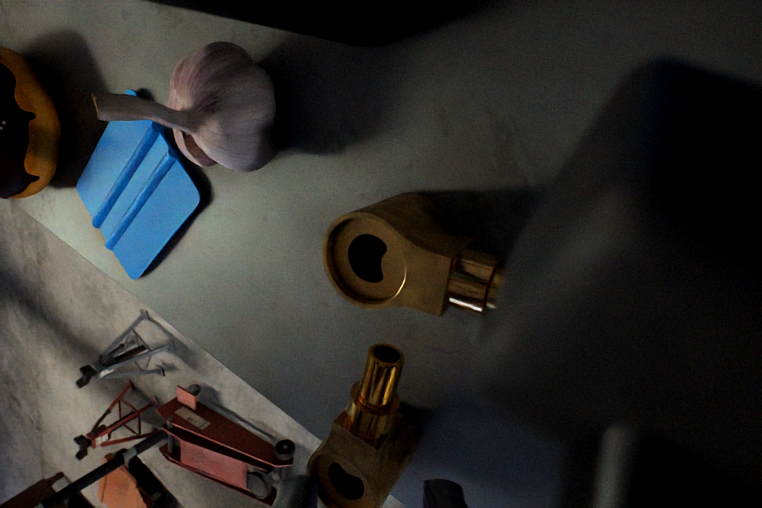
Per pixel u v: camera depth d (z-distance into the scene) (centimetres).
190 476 198.0
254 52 21.0
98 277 196.9
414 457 22.0
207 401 177.4
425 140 17.8
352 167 19.8
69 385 238.9
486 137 16.6
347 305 21.8
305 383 24.7
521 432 18.8
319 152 20.5
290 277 23.3
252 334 25.9
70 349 227.9
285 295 23.8
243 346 26.6
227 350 27.4
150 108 17.6
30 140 28.1
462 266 14.4
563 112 15.1
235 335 26.7
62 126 30.7
